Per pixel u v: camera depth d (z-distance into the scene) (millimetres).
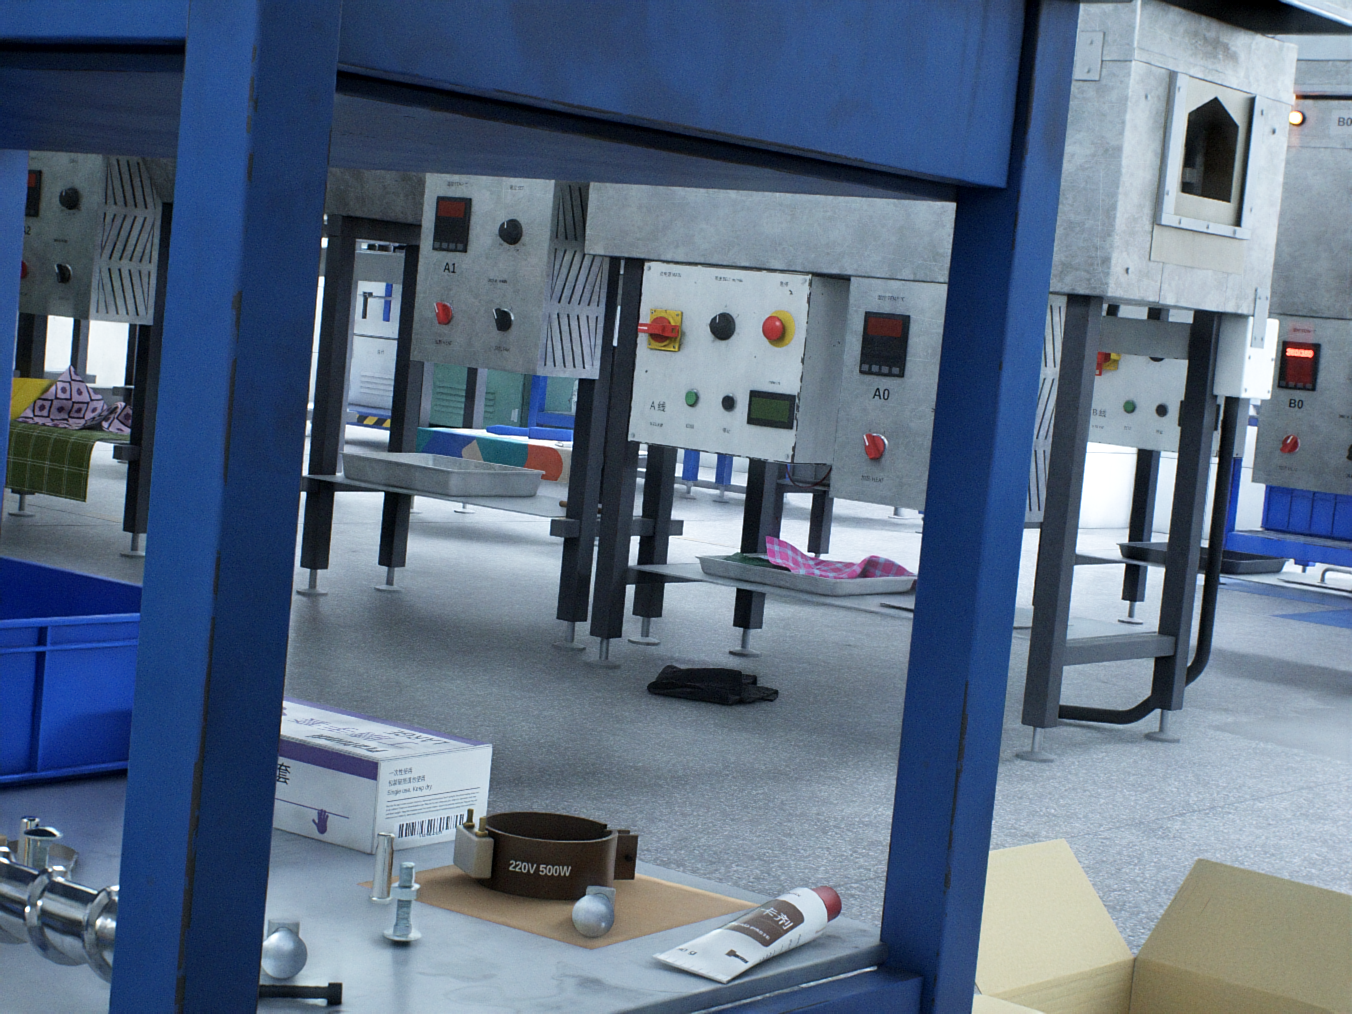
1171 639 3978
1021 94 1604
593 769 3292
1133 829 3237
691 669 4024
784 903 1625
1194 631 5679
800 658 4578
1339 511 6860
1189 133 3891
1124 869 2980
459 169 1840
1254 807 3484
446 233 4337
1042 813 3287
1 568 2231
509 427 6622
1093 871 2951
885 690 4275
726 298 3995
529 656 4271
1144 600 6289
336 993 1403
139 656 1146
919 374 3742
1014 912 2015
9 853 1397
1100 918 2092
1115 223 3565
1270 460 4997
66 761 1920
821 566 4311
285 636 1153
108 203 4961
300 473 1147
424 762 1815
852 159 1473
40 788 1896
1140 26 3549
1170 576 3997
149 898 1142
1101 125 3578
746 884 2709
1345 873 3084
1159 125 3628
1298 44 4999
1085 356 3644
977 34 1559
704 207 4029
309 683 3766
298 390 1140
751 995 1552
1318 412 4933
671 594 5411
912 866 1656
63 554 5078
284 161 1117
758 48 1389
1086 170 3593
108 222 4967
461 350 4325
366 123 1408
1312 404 4941
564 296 4245
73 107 1527
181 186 1128
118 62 1194
